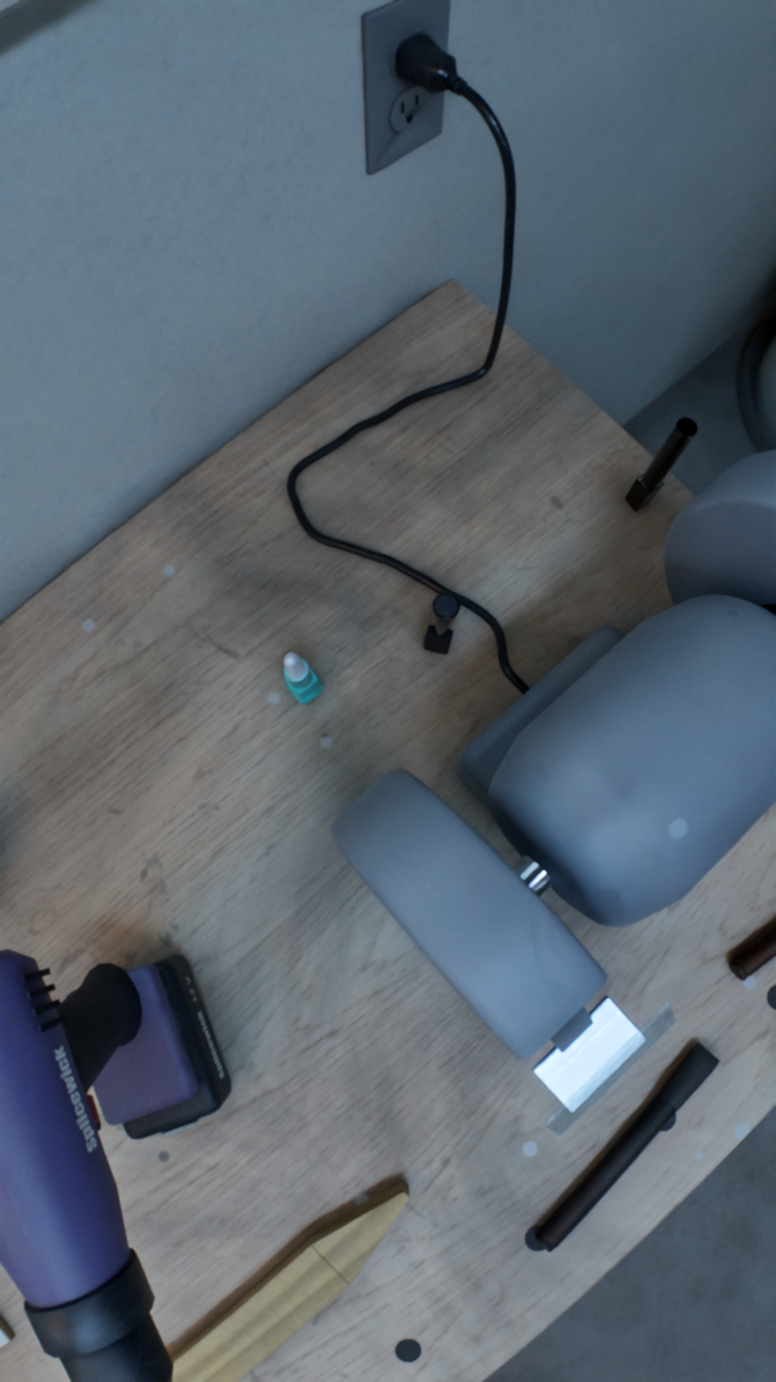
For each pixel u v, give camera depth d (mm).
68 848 511
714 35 577
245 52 331
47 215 335
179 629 545
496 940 288
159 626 546
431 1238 457
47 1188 258
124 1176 464
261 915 502
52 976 492
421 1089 478
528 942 288
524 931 289
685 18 529
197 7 293
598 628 546
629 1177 465
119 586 553
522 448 577
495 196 584
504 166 408
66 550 564
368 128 426
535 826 350
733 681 345
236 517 565
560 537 561
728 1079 478
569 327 925
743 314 1537
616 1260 453
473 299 608
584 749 348
